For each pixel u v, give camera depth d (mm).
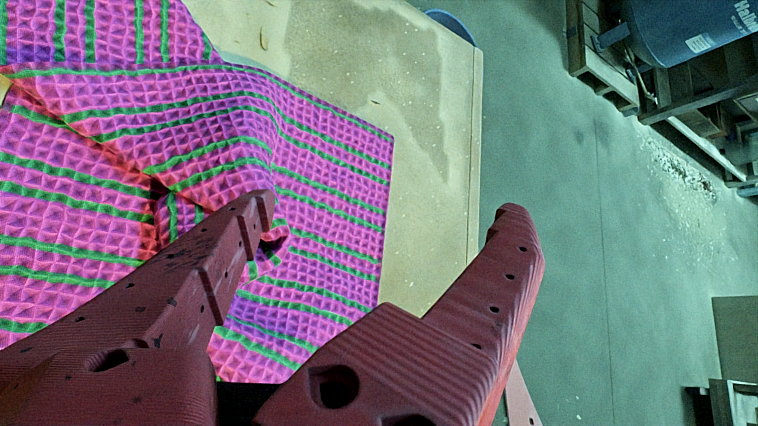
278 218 237
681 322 2562
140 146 231
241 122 250
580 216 2147
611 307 2144
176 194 238
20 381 53
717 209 3314
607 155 2444
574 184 2175
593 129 2410
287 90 308
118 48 248
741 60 2462
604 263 2189
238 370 221
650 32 2166
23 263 207
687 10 2029
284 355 240
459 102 423
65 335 68
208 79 265
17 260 205
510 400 1588
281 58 316
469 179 410
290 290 271
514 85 2043
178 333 77
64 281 214
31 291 206
